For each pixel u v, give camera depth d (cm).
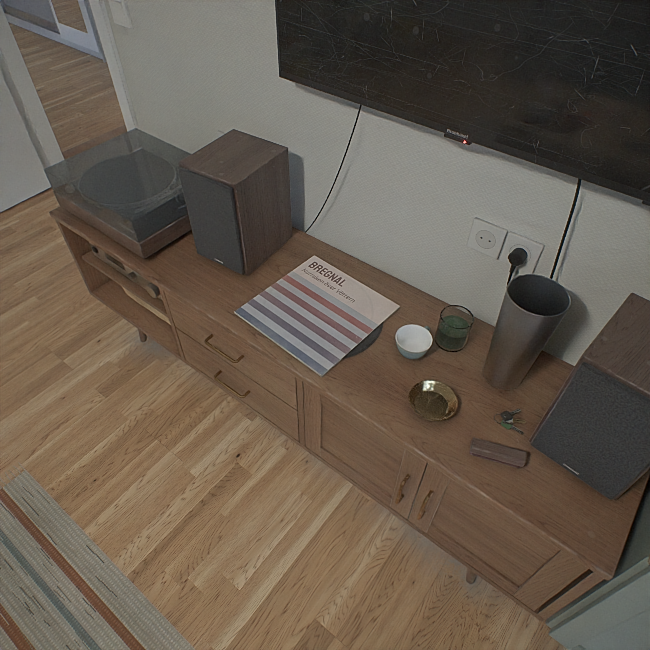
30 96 248.2
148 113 178.0
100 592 139.0
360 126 124.0
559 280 114.7
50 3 391.3
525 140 92.9
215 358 149.0
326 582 141.8
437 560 146.1
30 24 432.0
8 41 230.0
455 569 144.4
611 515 96.9
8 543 147.7
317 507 156.4
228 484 161.2
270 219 139.3
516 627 134.7
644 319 91.0
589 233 103.8
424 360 122.3
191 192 129.5
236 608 137.2
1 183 252.1
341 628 134.2
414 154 119.0
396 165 124.1
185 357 165.3
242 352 134.1
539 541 98.4
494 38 85.9
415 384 114.5
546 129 89.4
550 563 100.6
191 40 143.0
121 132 318.2
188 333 150.7
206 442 171.3
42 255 237.0
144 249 142.4
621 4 72.7
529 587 111.8
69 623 133.9
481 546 116.0
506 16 82.8
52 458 166.8
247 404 155.6
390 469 121.8
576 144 87.8
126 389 185.8
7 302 215.8
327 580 142.2
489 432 109.0
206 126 161.8
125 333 204.4
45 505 155.4
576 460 98.2
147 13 147.8
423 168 119.7
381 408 112.9
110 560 145.2
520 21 82.0
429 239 131.5
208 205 128.9
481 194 114.1
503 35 84.8
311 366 119.9
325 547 148.3
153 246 144.6
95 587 139.9
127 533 150.5
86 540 148.5
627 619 101.1
